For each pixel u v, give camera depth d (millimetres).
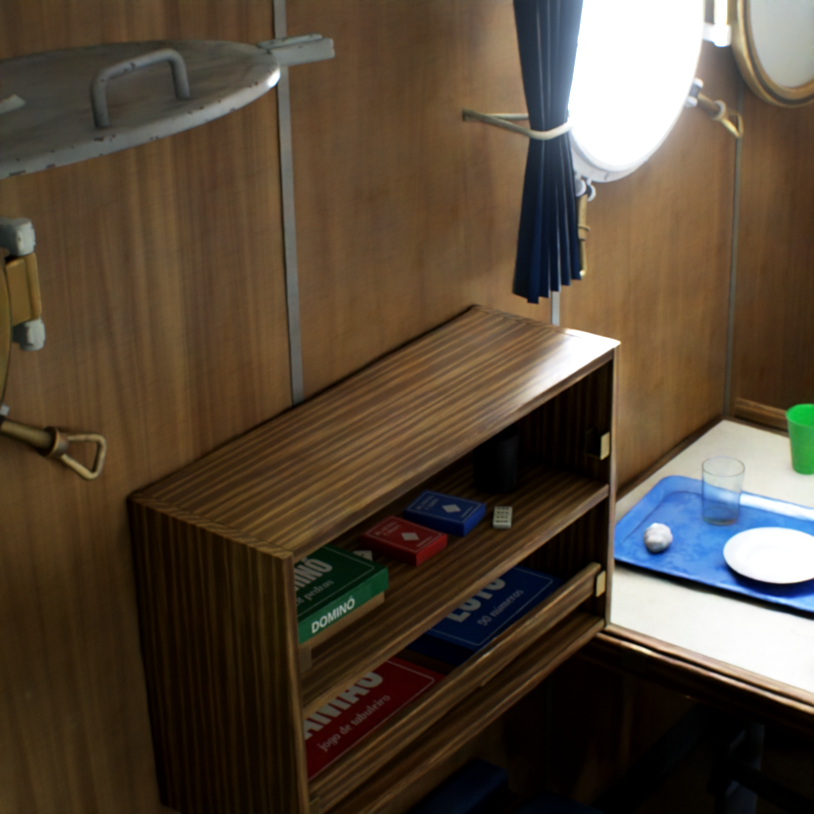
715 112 2981
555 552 2633
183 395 2125
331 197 2257
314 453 2172
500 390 2318
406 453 2166
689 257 3092
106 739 2160
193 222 2063
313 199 2229
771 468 3130
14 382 1897
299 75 2147
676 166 2974
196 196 2056
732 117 3101
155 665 2168
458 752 2869
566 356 2408
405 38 2296
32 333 1824
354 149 2270
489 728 2931
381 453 2167
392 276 2404
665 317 3072
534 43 2327
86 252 1936
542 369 2373
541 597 2561
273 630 2004
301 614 2142
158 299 2048
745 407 3297
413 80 2333
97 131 1213
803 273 3517
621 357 2978
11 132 1255
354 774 2191
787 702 2505
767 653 2608
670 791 3515
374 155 2306
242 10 2037
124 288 1999
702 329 3202
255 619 2016
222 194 2091
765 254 3347
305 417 2261
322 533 2000
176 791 2242
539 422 2563
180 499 2075
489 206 2549
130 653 2159
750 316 3357
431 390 2323
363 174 2298
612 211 2836
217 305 2134
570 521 2459
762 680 2546
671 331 3104
